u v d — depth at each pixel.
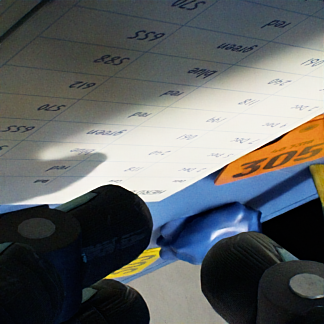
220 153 0.330
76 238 0.206
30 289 0.192
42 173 0.295
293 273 0.220
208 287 0.233
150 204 0.428
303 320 0.204
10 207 0.369
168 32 0.217
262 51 0.245
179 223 0.475
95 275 0.216
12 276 0.191
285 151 0.384
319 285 0.215
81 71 0.225
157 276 0.659
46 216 0.214
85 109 0.250
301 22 0.233
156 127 0.282
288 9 0.223
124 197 0.226
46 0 0.188
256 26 0.228
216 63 0.244
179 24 0.214
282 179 0.453
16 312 0.186
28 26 0.194
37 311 0.192
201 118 0.285
